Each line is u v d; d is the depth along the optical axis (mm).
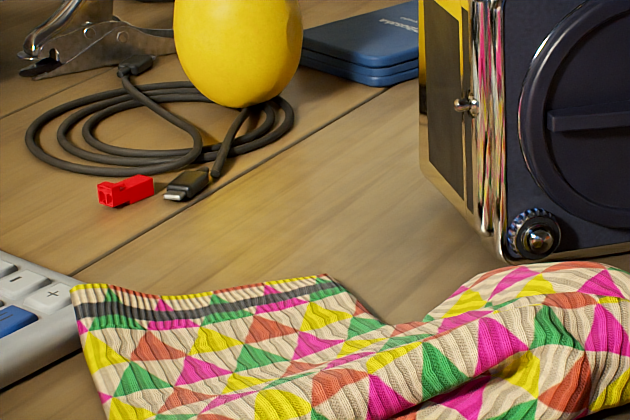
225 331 570
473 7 579
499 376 511
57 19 865
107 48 877
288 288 598
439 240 646
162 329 570
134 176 704
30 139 766
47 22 866
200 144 738
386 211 676
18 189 718
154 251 648
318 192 699
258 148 752
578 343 499
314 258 635
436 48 628
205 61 766
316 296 591
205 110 806
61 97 835
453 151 624
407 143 750
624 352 501
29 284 585
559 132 593
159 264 636
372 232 656
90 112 806
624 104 592
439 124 638
